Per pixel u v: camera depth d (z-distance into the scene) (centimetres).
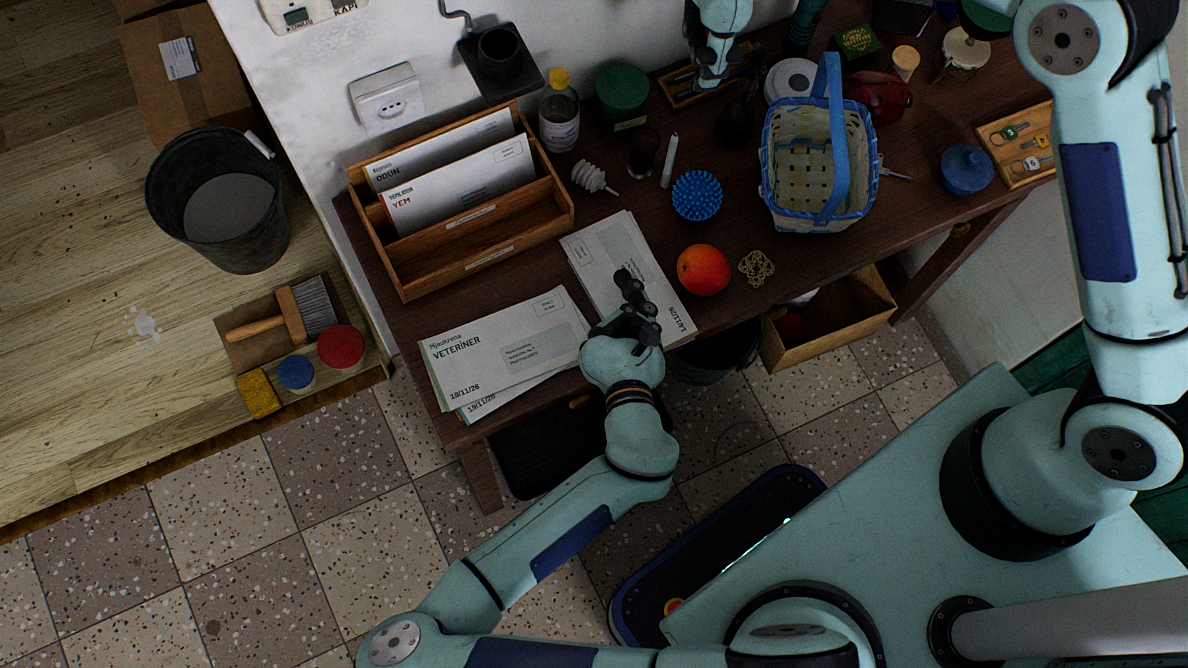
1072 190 85.9
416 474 215.6
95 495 210.6
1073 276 174.9
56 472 211.9
